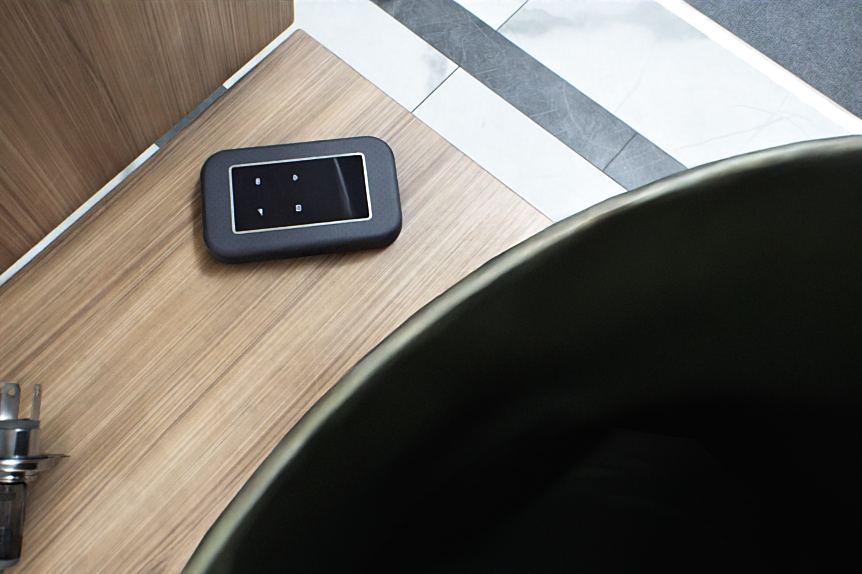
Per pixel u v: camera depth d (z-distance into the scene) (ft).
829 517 1.029
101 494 1.386
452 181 1.621
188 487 1.395
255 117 1.655
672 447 1.080
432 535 1.002
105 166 1.529
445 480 0.950
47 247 1.540
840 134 4.559
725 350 0.848
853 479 0.961
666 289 0.683
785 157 0.531
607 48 4.705
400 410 0.557
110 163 1.536
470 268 1.557
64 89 1.264
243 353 1.482
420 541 0.998
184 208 1.578
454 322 0.500
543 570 1.053
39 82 1.204
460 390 0.642
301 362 1.480
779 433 0.989
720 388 0.940
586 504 1.063
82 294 1.510
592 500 1.064
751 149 4.503
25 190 1.375
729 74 4.673
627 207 0.514
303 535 0.556
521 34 4.717
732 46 4.731
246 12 1.540
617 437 1.081
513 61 4.649
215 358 1.476
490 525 1.041
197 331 1.493
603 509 1.064
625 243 0.557
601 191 4.377
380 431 0.555
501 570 1.044
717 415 1.007
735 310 0.760
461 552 1.034
